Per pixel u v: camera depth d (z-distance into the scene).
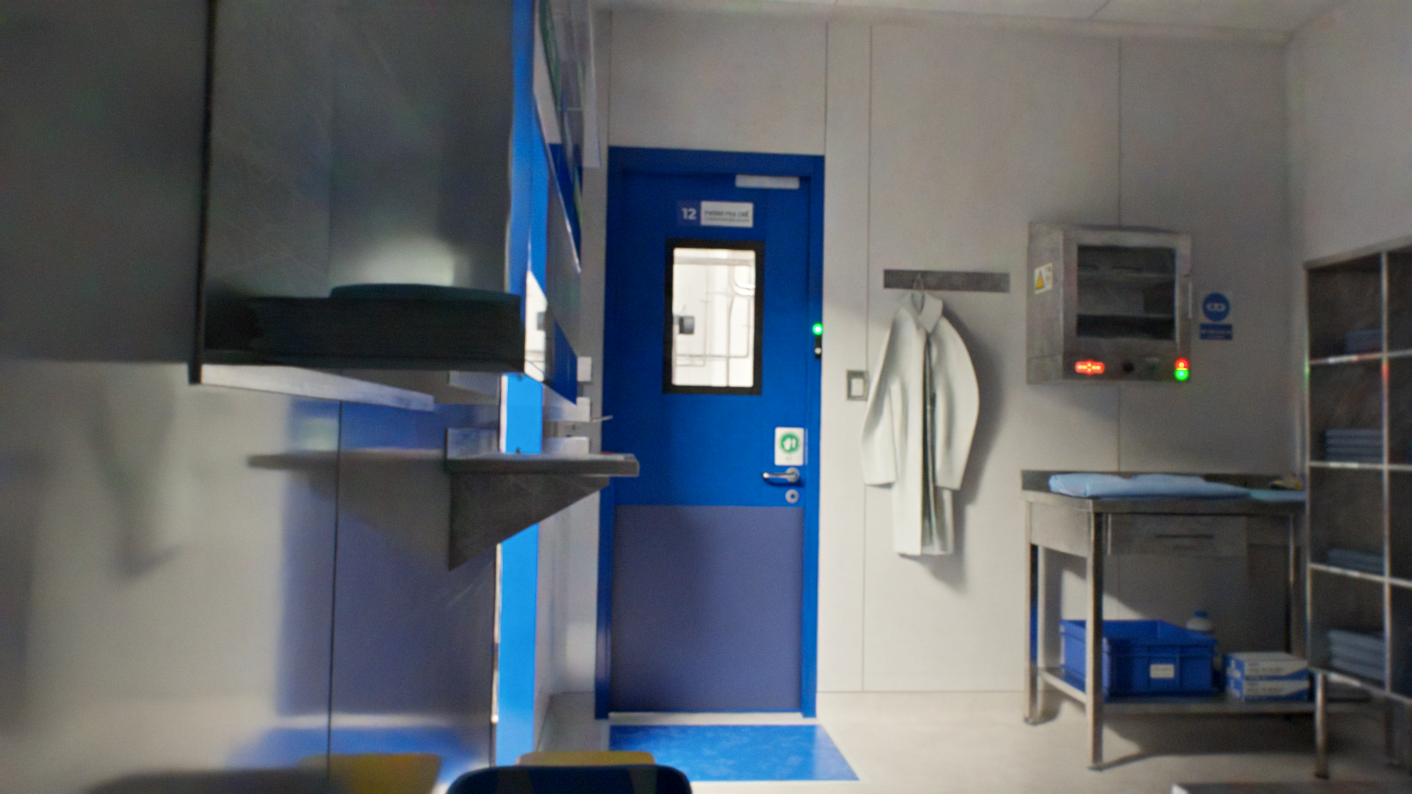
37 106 0.384
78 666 0.423
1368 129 3.615
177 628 0.517
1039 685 3.827
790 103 3.833
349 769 0.862
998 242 3.883
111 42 0.438
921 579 3.803
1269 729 3.718
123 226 0.452
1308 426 3.253
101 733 0.443
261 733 0.644
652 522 3.778
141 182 0.468
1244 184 3.982
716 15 3.821
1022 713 3.748
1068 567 3.856
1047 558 3.850
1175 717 3.837
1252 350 3.957
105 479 0.441
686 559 3.784
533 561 2.823
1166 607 3.884
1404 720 3.388
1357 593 3.244
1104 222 3.924
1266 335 3.964
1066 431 3.877
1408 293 2.943
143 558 0.478
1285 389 3.962
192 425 0.530
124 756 0.464
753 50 3.828
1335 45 3.794
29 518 0.385
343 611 0.831
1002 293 3.876
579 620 3.685
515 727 2.801
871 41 3.872
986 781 3.088
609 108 3.771
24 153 0.376
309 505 0.733
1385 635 3.083
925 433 3.732
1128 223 3.933
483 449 1.633
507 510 1.355
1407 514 2.915
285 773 0.693
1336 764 3.322
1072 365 3.561
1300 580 3.810
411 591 1.105
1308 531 3.241
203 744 0.553
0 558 0.368
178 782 0.523
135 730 0.474
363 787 0.912
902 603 3.793
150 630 0.487
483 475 1.354
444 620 1.322
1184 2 3.736
